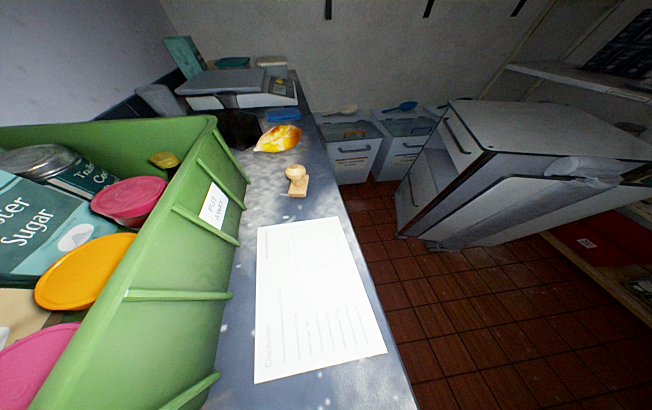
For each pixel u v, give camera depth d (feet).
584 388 2.325
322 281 0.723
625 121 3.201
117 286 0.301
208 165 0.678
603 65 3.071
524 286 3.179
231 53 2.982
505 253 3.608
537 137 1.661
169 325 0.407
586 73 3.056
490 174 1.822
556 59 3.816
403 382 0.529
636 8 2.914
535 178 1.414
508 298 3.050
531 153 1.489
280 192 1.083
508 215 1.865
